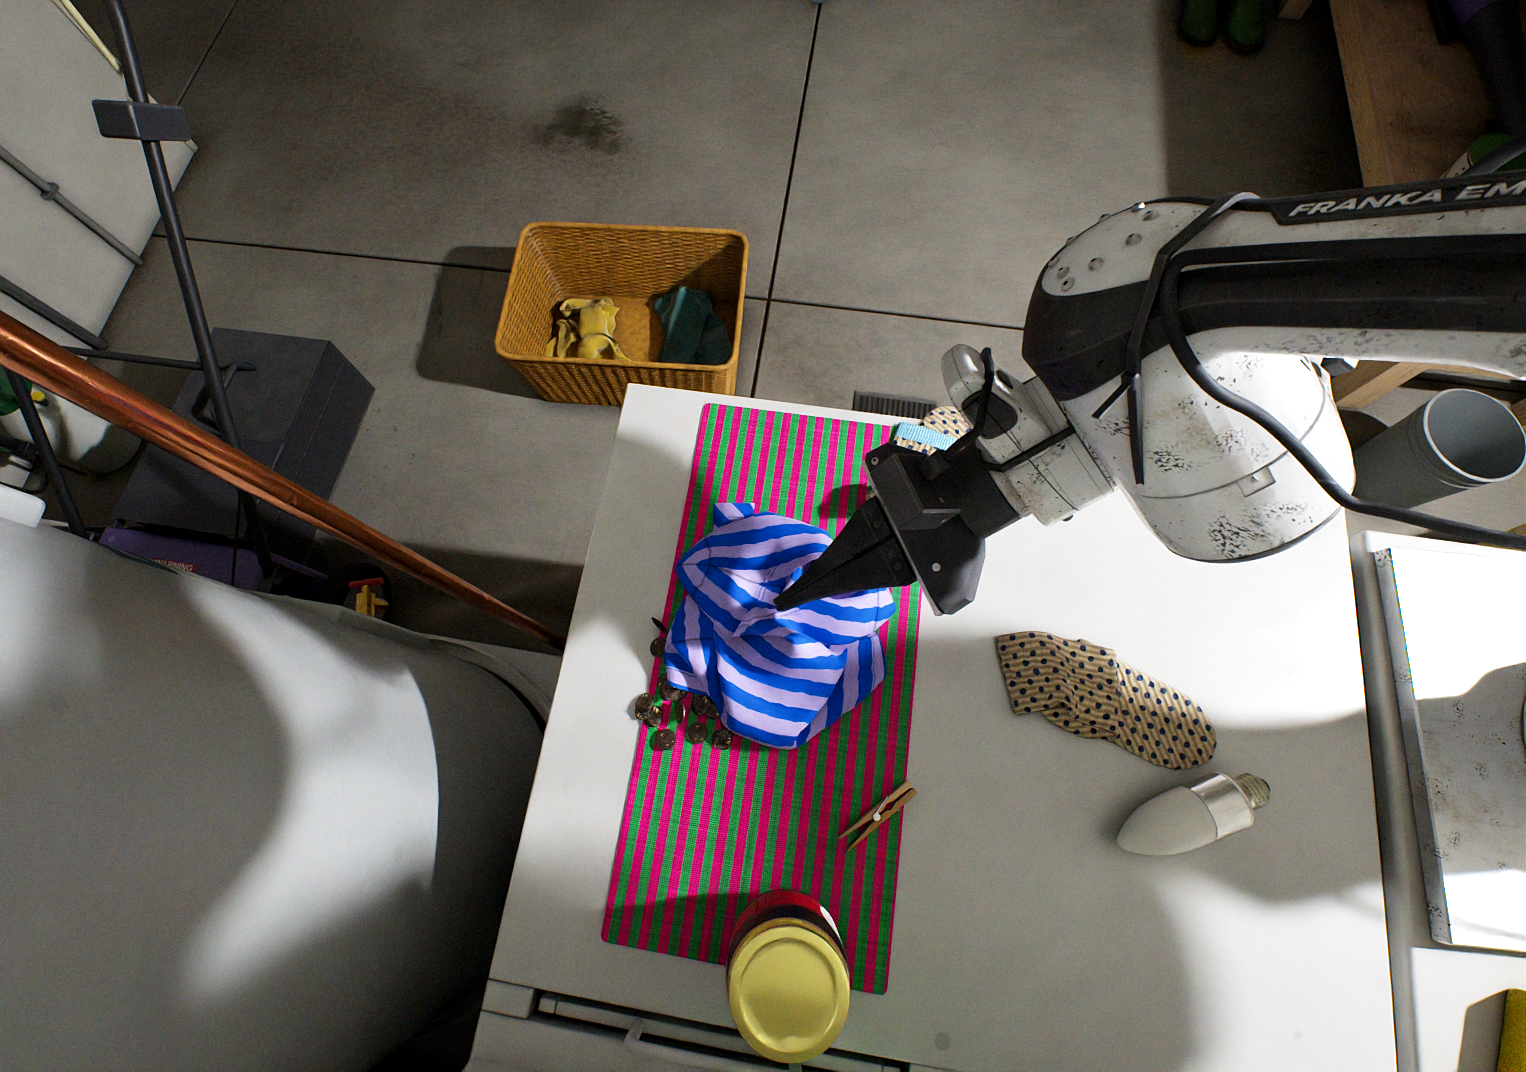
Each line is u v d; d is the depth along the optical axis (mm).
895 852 537
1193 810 501
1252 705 562
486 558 1600
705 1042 507
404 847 549
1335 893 515
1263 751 550
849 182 1904
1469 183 197
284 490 479
